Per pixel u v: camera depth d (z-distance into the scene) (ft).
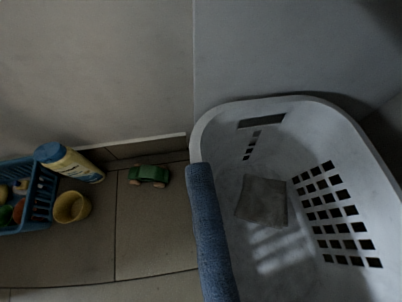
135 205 1.461
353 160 0.949
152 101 1.056
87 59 0.725
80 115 1.043
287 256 1.280
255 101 1.001
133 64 0.798
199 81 0.895
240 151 1.400
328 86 1.107
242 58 0.804
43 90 0.814
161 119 1.243
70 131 1.168
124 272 1.212
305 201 1.512
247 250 1.300
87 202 1.368
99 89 0.892
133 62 0.789
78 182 1.540
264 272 1.225
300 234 1.361
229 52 0.763
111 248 1.288
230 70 0.861
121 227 1.369
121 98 0.984
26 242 1.260
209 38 0.686
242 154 1.451
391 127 1.443
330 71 0.973
